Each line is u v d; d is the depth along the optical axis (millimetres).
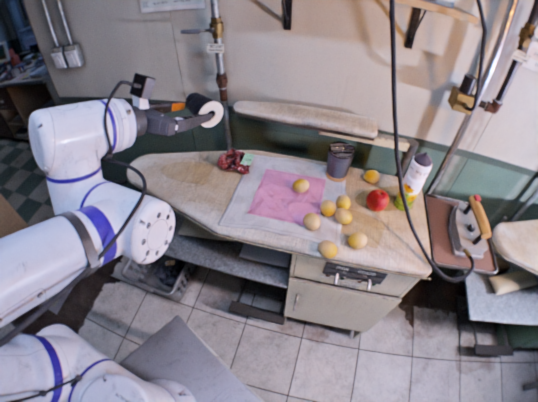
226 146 1175
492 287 944
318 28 773
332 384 1225
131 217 327
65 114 332
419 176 724
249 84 989
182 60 971
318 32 783
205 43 899
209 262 1053
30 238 228
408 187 770
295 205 854
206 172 954
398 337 1382
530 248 723
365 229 793
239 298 1416
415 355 1300
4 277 183
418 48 725
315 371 1276
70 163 352
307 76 909
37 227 247
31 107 2426
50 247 240
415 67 773
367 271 802
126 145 444
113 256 335
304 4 726
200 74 1003
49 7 850
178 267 1638
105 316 1428
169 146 1351
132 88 453
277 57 883
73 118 339
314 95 957
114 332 1368
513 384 1077
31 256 217
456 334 1357
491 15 563
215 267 1039
